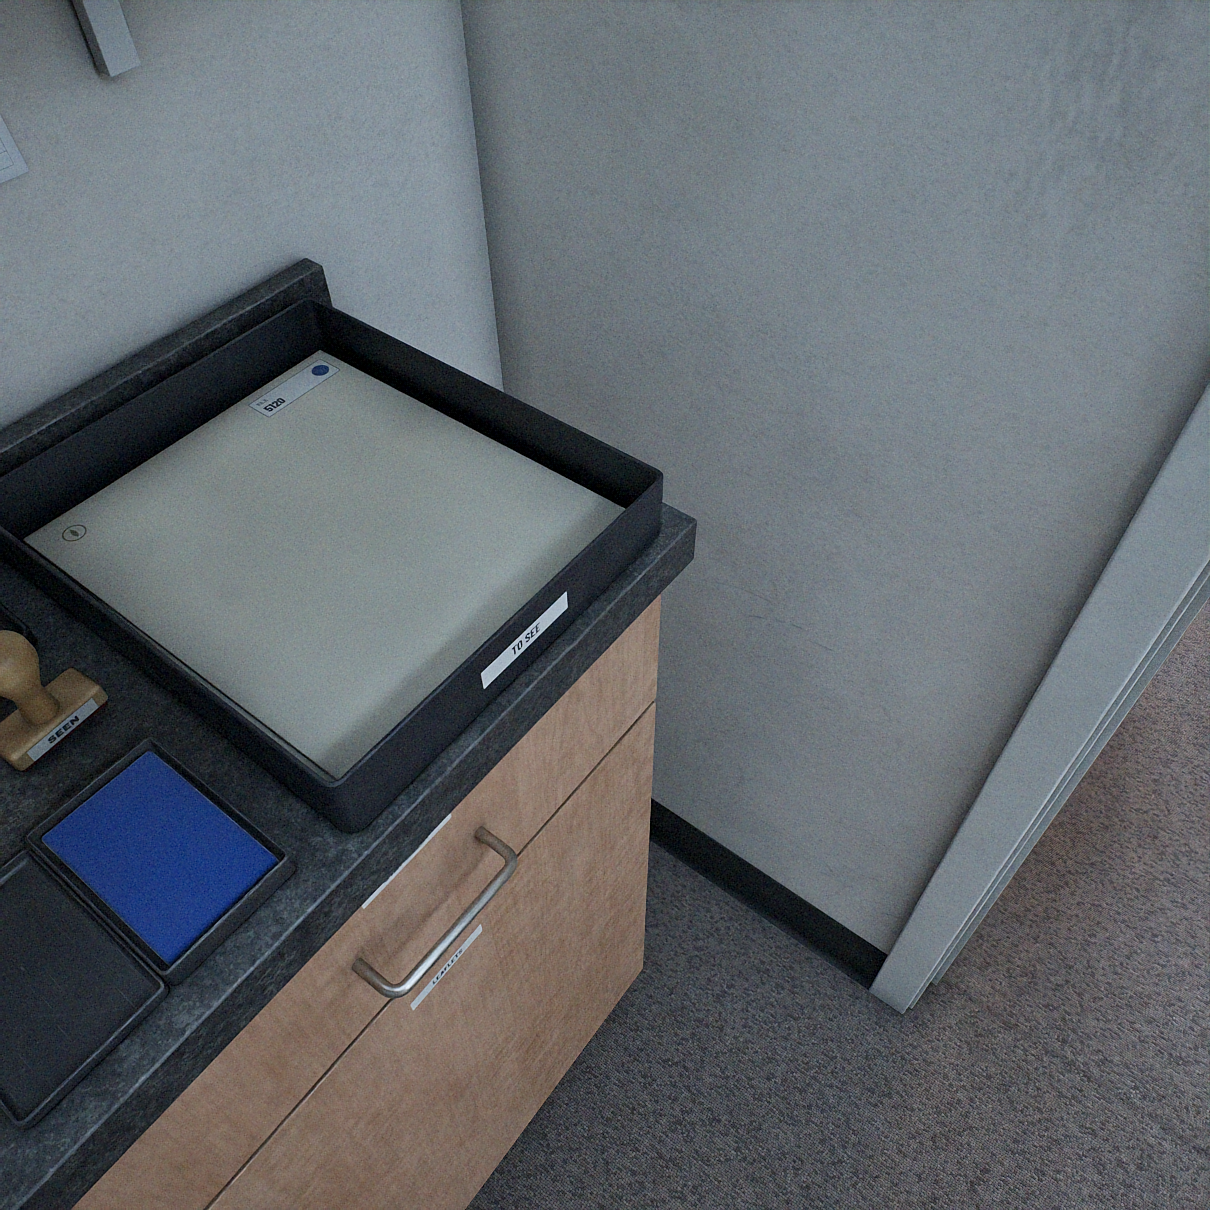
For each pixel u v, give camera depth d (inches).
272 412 26.62
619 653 26.45
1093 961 52.72
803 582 35.40
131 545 23.45
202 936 17.25
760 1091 48.72
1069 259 22.57
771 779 45.46
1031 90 20.88
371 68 27.37
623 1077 49.18
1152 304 22.06
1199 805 58.65
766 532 34.96
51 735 20.12
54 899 18.24
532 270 34.02
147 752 19.77
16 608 22.96
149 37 22.23
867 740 38.95
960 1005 51.30
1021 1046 49.98
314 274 27.96
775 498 33.58
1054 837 57.39
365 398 26.98
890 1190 45.93
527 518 23.93
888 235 24.98
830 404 29.55
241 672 21.01
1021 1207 45.45
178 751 20.41
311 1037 22.21
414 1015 26.69
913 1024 50.71
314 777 17.76
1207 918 54.19
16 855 18.57
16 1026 16.78
